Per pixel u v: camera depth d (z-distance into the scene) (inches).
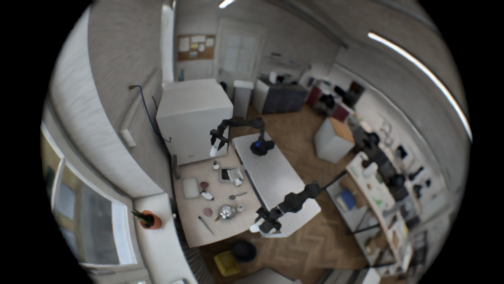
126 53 9.78
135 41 11.35
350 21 52.13
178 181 37.02
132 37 9.58
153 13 13.32
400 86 66.90
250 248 47.57
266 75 122.64
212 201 35.89
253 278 32.27
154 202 23.98
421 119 48.76
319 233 58.47
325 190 75.63
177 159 37.95
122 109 12.13
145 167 19.28
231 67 102.21
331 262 42.69
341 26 74.40
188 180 38.40
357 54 105.09
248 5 58.90
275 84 118.25
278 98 125.15
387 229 29.71
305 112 166.61
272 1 58.53
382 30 30.42
